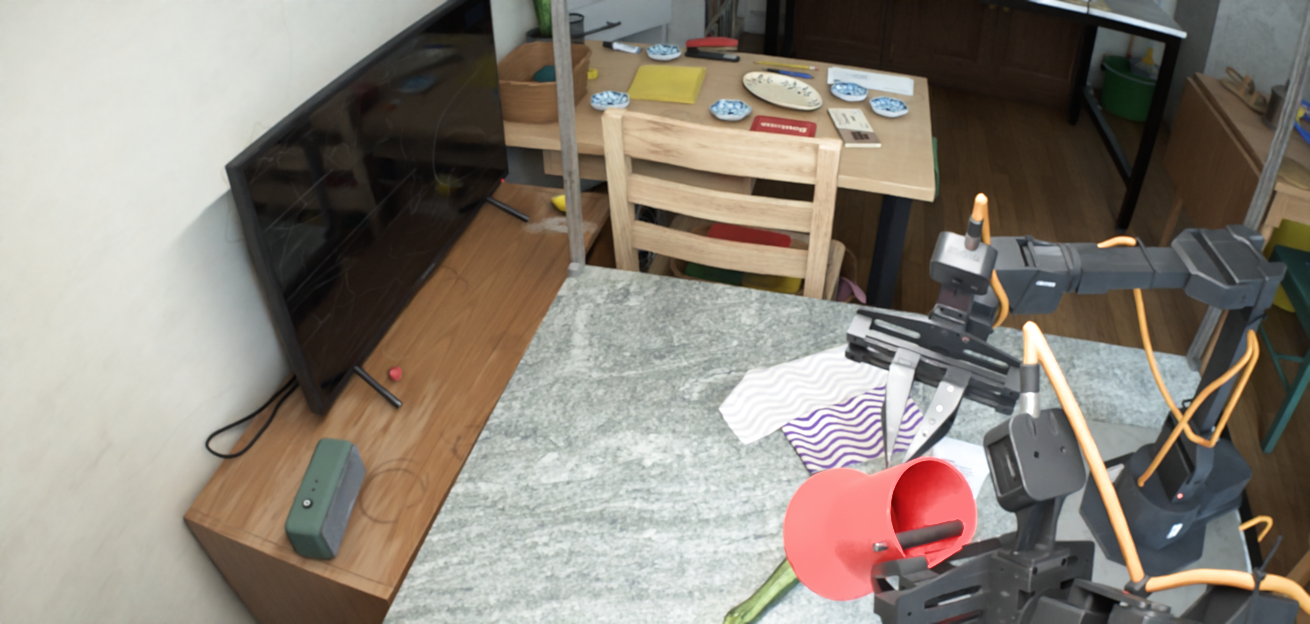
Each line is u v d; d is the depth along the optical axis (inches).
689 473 40.89
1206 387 27.87
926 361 24.03
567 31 44.22
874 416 43.57
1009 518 37.59
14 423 28.39
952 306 23.98
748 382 45.09
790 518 21.83
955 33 140.29
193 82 37.73
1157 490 33.80
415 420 47.29
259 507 41.61
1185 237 26.87
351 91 42.13
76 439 32.67
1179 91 134.59
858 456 41.31
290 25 44.84
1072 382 45.07
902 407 23.01
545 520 38.60
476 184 60.30
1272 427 72.20
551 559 36.79
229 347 44.83
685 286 53.01
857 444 41.95
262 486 42.83
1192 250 26.13
